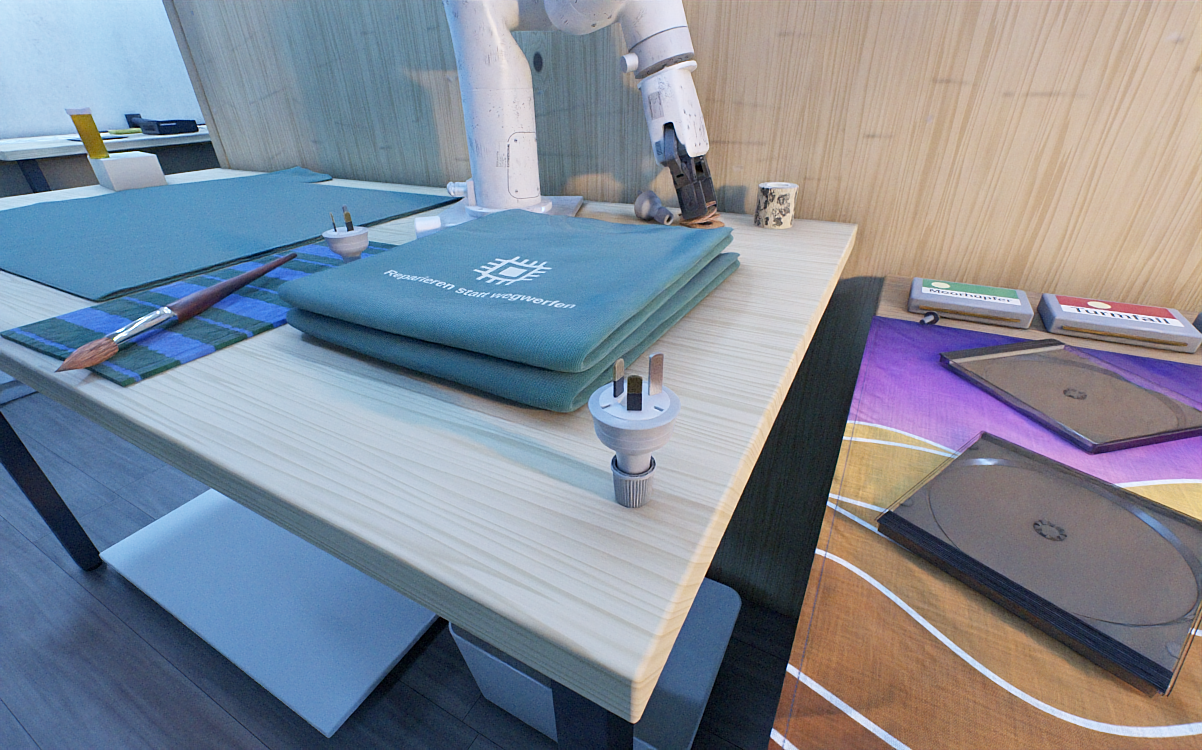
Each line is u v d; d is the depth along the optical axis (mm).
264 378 364
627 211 790
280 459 284
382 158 1066
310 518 252
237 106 1213
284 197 935
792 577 1034
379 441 296
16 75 2128
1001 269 649
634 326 359
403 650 979
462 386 348
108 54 2351
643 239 523
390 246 636
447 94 924
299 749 891
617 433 214
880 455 368
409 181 1058
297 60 1060
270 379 362
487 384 321
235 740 906
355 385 352
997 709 220
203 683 994
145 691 984
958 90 595
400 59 939
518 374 317
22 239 712
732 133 729
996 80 576
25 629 1104
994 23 557
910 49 599
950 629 252
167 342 410
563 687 311
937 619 257
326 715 879
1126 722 215
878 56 615
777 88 679
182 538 1234
